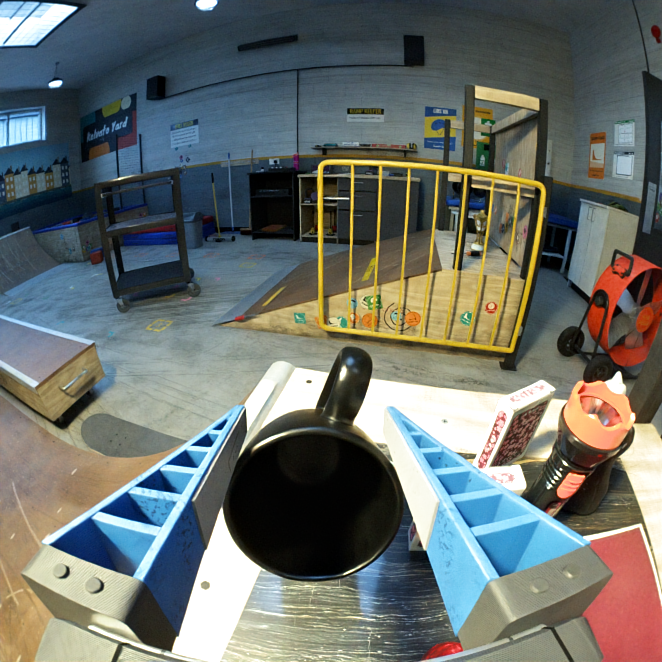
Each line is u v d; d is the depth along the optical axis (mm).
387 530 135
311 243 4169
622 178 2153
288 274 2772
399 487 134
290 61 3543
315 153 4150
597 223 2280
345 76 3526
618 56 1494
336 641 156
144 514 77
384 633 161
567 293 2807
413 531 221
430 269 1528
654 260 1429
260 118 4049
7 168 3293
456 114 3443
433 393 416
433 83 3311
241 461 130
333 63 3459
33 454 877
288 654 145
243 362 1730
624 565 153
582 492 219
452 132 3576
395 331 1818
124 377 1560
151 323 2139
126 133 4523
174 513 70
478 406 389
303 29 3252
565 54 2474
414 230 3776
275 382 426
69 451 916
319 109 3832
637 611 104
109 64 3614
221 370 1659
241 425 144
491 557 66
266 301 2166
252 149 4289
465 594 55
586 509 215
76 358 1199
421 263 1785
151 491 78
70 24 1776
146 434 1097
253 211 4273
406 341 1829
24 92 2908
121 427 1114
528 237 1410
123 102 4226
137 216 4915
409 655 142
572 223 3088
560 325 2150
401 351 1839
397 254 2152
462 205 1349
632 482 238
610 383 248
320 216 1531
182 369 1654
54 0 1087
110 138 4621
